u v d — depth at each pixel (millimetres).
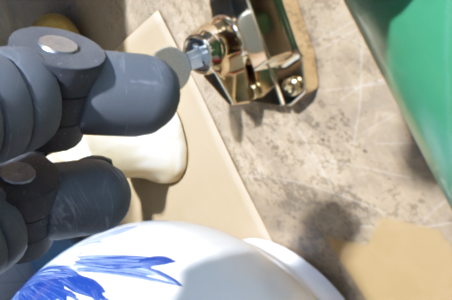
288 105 186
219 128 240
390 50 90
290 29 170
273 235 237
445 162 89
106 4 288
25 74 85
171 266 186
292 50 171
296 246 225
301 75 175
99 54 95
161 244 199
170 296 174
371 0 88
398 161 161
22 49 89
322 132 185
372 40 94
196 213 294
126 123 99
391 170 165
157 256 192
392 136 160
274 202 226
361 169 176
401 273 178
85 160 115
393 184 167
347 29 158
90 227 109
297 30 170
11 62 84
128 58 98
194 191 286
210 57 186
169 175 289
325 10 162
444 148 88
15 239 98
